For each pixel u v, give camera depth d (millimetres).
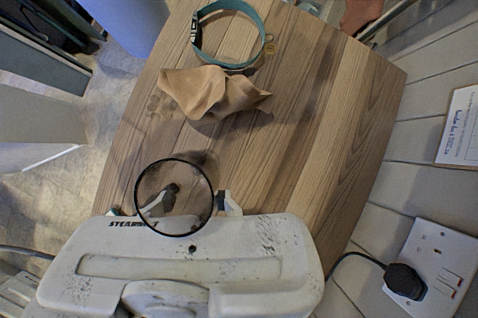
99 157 1173
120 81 1157
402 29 377
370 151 327
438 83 256
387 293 215
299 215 325
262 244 108
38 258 1177
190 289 77
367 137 326
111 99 1160
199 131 310
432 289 167
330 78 317
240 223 125
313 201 325
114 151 304
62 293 77
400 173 283
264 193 320
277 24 308
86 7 650
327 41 314
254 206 320
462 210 175
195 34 270
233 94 248
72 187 1170
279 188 321
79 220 1183
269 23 307
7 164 884
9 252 1161
